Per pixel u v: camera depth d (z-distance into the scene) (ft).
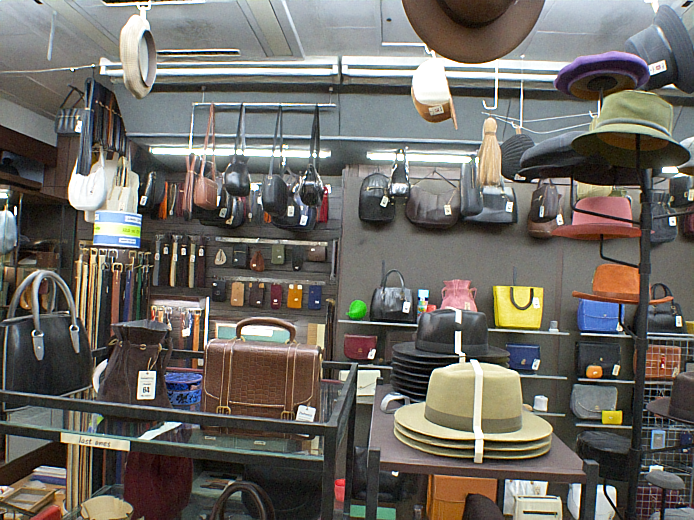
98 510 3.293
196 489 9.551
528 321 8.631
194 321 10.653
